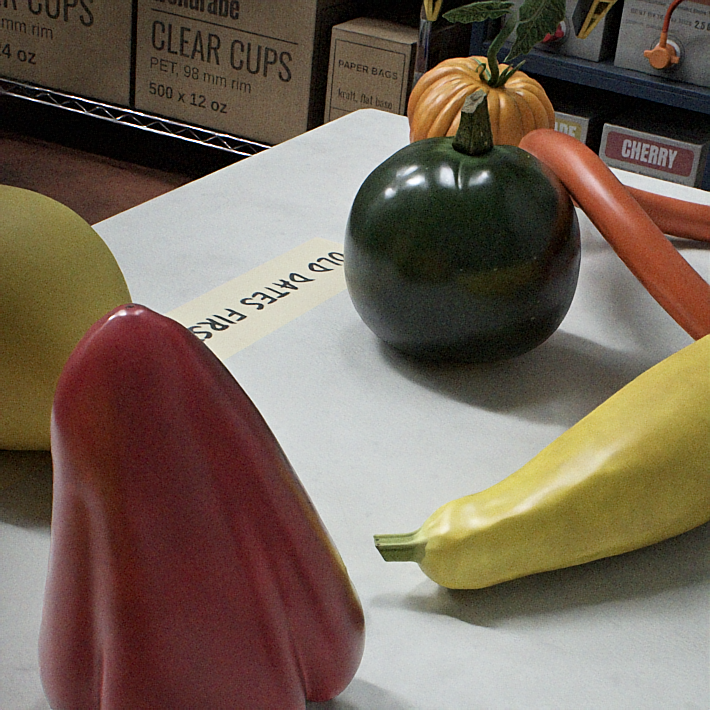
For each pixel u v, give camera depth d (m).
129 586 0.335
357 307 0.577
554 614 0.445
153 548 0.331
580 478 0.446
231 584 0.338
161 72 3.168
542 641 0.431
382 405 0.549
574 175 0.579
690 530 0.500
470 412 0.554
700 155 2.945
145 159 3.450
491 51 0.740
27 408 0.444
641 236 0.555
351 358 0.580
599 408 0.473
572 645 0.432
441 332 0.557
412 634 0.425
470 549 0.430
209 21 3.079
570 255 0.567
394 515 0.481
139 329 0.324
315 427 0.526
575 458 0.452
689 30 2.855
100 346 0.324
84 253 0.455
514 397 0.570
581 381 0.592
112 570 0.335
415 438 0.530
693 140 2.970
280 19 3.017
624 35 2.902
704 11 2.831
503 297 0.552
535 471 0.450
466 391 0.569
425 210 0.544
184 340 0.329
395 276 0.551
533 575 0.462
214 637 0.338
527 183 0.556
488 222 0.544
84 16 3.177
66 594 0.345
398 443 0.525
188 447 0.328
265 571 0.344
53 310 0.441
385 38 2.965
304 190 0.744
